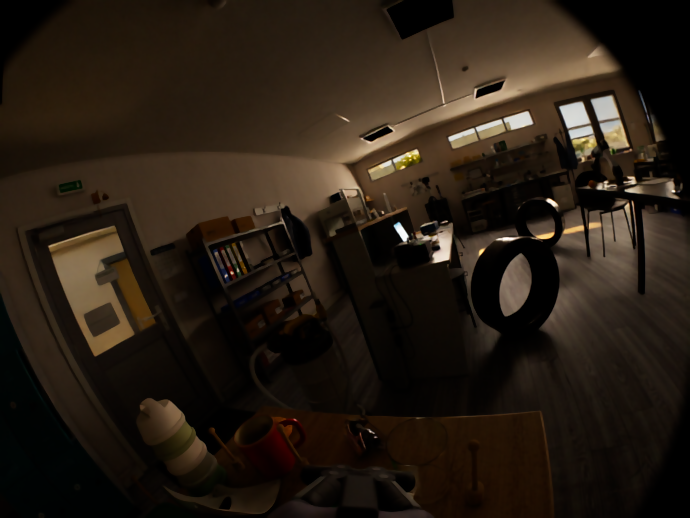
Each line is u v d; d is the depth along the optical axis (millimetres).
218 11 878
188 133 2111
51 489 777
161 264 2115
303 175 4292
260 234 3111
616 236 1759
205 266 2315
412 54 1850
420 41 1625
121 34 719
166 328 2066
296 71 1789
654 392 494
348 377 1347
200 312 2373
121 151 1784
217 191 2752
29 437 766
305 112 2670
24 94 624
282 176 3797
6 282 1061
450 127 4688
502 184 4512
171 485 1386
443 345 1393
